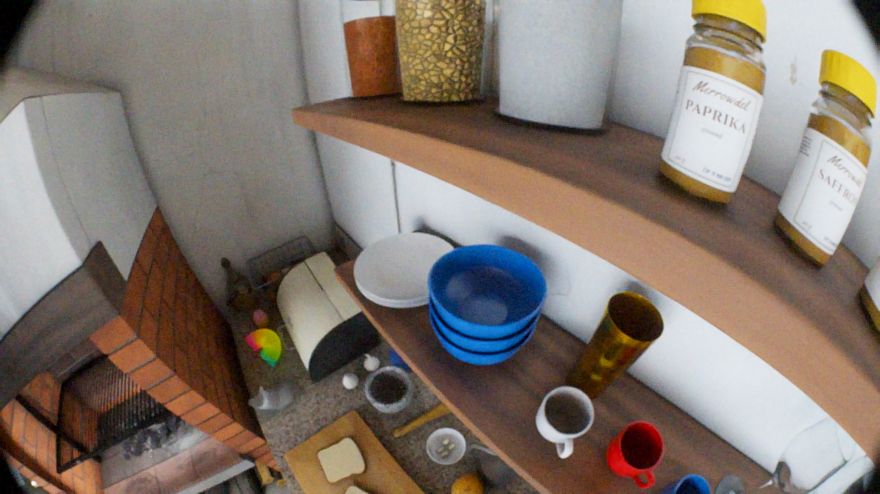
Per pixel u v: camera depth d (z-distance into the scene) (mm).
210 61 587
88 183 254
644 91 201
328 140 895
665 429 267
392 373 741
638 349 231
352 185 880
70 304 193
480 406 331
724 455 204
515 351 337
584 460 259
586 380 306
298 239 1174
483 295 399
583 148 140
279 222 1073
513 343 324
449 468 587
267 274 1135
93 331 240
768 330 50
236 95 717
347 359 821
